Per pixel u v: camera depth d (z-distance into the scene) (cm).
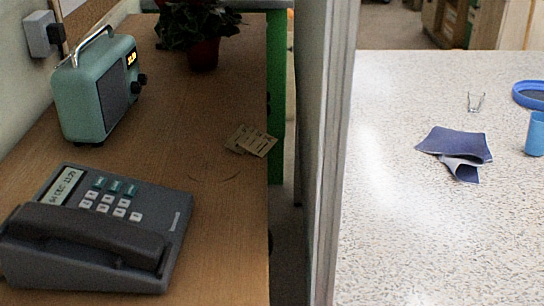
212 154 95.1
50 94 115.5
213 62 131.3
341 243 98.6
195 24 120.0
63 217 62.2
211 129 103.8
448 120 144.3
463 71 177.1
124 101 104.1
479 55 191.3
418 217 105.6
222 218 78.2
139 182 78.2
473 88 164.1
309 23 86.3
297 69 144.9
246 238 74.1
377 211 107.5
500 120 144.2
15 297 64.3
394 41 435.3
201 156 94.4
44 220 61.1
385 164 123.8
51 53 107.9
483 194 112.7
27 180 87.6
